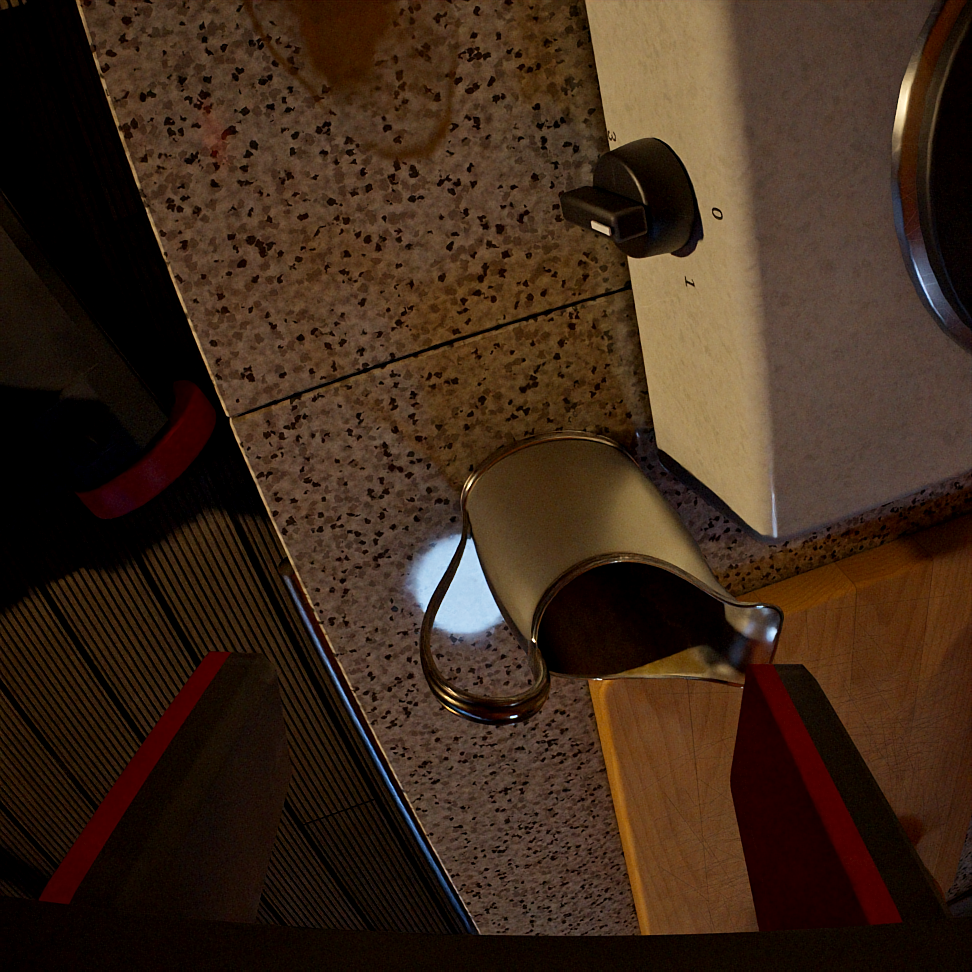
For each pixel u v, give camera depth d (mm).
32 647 1262
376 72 249
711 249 254
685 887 511
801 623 418
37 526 1166
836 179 240
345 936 55
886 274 264
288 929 55
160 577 1286
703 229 252
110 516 1019
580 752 448
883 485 312
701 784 460
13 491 962
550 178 288
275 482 313
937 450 312
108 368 913
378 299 291
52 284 843
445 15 246
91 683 1337
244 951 53
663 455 345
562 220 297
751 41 210
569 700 425
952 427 308
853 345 274
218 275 266
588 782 463
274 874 1722
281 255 271
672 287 283
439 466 334
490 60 259
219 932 54
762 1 204
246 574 1338
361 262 282
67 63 864
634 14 228
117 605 1284
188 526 1261
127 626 1308
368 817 1719
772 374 270
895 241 258
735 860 513
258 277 272
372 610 359
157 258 1041
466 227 287
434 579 361
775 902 103
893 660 459
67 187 945
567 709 428
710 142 229
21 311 840
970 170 241
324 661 582
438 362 311
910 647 459
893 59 224
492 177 281
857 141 235
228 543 1300
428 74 255
